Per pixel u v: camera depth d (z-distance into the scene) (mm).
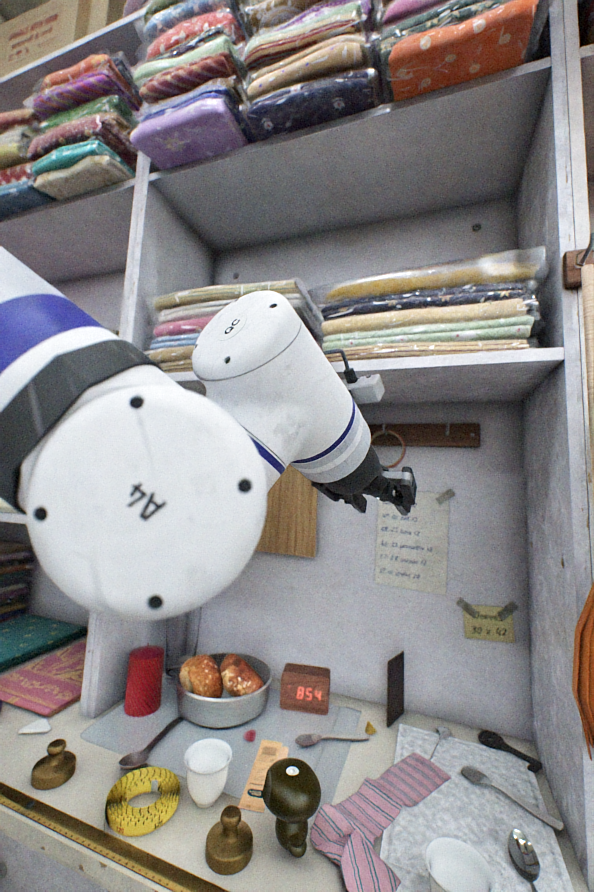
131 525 153
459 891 432
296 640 911
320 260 1022
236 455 162
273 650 927
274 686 881
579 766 489
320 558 917
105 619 762
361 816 546
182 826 520
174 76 759
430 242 925
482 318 607
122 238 1098
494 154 765
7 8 1497
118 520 153
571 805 518
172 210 958
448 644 800
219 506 158
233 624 971
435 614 815
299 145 765
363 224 990
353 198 901
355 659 859
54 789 570
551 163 603
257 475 165
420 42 589
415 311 640
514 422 812
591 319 496
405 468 463
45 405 159
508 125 703
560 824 540
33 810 532
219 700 715
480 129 713
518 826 540
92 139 854
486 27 561
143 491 155
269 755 655
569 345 541
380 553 869
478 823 542
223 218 992
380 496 488
